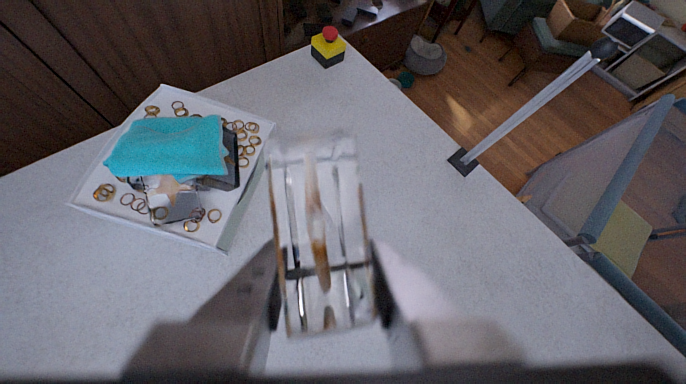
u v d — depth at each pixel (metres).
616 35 0.301
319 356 0.401
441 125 1.674
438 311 0.060
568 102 1.997
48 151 0.583
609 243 1.155
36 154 0.571
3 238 0.399
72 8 0.434
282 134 0.563
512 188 1.549
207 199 0.404
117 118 0.628
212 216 0.395
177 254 0.430
